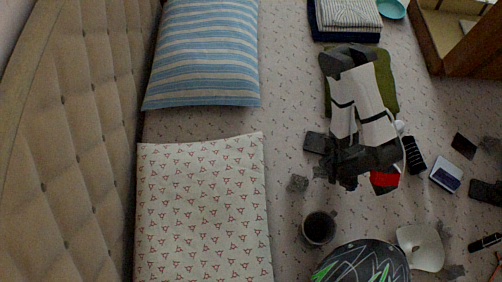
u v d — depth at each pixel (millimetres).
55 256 552
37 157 534
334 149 834
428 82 1090
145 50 1193
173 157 914
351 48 674
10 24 544
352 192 933
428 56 1090
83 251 653
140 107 1147
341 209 913
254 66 1065
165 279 751
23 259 450
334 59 650
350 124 817
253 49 1092
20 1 569
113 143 879
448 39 1164
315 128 1032
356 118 1018
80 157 703
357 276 598
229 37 1058
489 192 861
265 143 1019
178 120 1076
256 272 764
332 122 850
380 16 1137
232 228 803
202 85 1004
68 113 657
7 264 409
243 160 893
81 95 717
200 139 1041
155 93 1034
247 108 1080
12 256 431
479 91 1061
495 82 1076
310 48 1184
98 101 804
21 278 437
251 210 834
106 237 787
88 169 726
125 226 929
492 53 788
